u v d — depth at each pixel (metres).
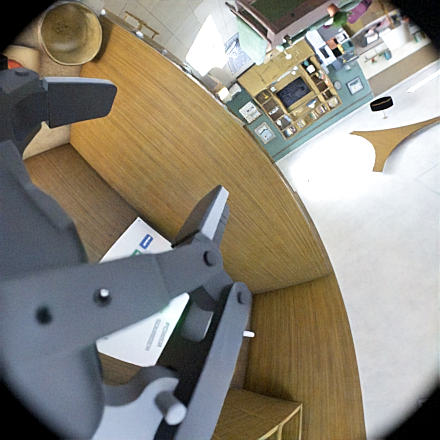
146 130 0.238
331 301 0.359
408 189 0.708
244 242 0.401
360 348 0.448
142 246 0.303
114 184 0.357
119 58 0.129
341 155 1.972
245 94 2.965
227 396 0.212
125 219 0.366
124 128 0.238
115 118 0.221
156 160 0.284
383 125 1.323
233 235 0.391
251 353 0.409
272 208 0.308
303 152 3.297
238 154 0.246
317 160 2.529
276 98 2.834
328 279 0.425
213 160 0.264
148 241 0.322
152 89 0.179
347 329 0.250
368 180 1.243
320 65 1.851
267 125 3.420
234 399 0.196
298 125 3.040
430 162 0.502
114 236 0.317
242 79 2.463
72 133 0.249
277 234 0.356
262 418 0.110
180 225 0.410
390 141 1.035
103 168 0.323
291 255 0.401
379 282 0.639
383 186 1.011
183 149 0.258
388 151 1.025
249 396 0.219
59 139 0.223
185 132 0.234
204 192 0.318
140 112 0.212
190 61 1.135
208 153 0.256
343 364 0.182
